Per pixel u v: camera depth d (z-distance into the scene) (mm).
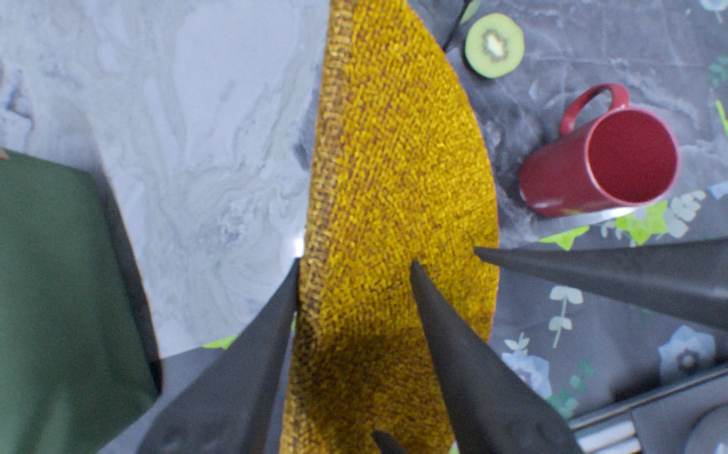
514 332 336
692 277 85
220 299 316
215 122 324
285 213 324
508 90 347
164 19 326
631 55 359
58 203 249
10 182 218
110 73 320
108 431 237
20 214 216
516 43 309
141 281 312
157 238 315
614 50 358
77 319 232
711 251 86
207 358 314
